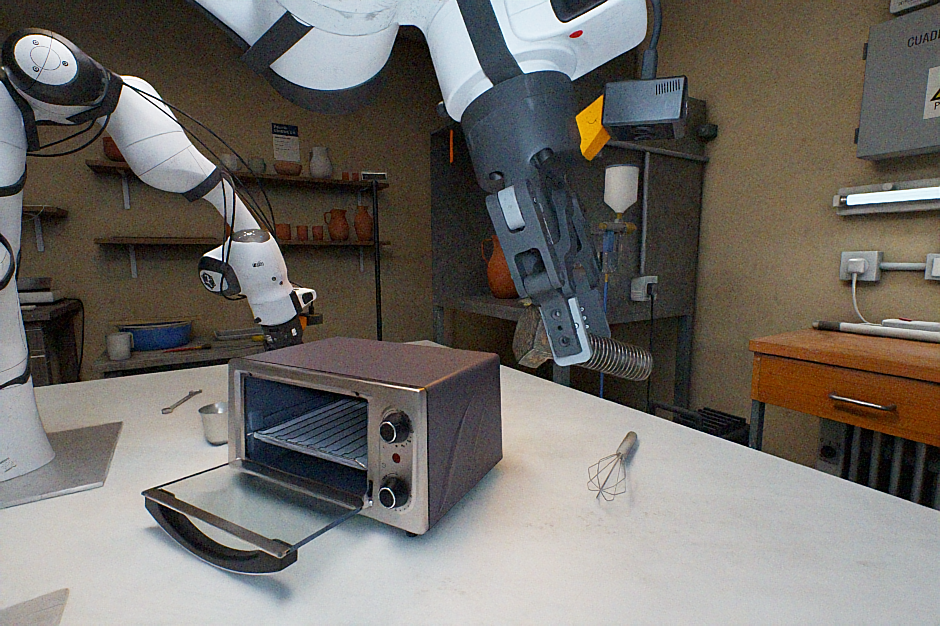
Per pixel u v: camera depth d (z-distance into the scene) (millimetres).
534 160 263
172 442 864
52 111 724
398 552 540
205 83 2482
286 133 2720
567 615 444
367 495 573
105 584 490
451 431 597
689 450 813
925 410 891
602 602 460
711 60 1671
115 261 2363
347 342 829
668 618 439
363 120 2953
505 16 252
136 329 2133
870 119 1217
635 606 455
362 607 456
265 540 482
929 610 447
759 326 1599
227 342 2372
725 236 1676
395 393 547
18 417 725
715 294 1725
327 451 669
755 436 1188
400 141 3100
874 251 1281
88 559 531
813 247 1442
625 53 1891
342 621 439
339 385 590
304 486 616
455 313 3456
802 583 485
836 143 1372
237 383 698
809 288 1460
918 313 1245
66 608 457
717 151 1678
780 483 694
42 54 652
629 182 1283
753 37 1545
